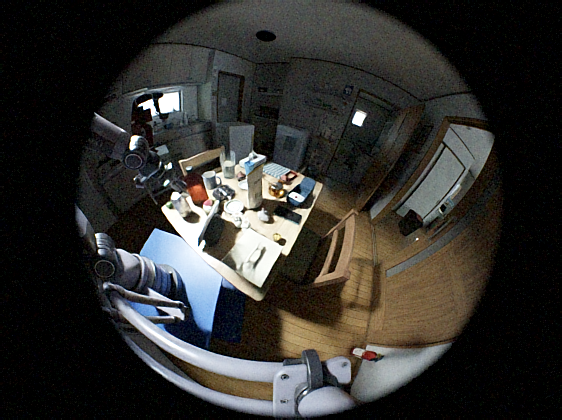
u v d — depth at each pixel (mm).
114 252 86
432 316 225
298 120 2176
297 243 765
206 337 214
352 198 2265
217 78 1389
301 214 632
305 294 876
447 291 234
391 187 1545
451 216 435
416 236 1884
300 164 2459
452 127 700
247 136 1613
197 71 851
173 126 1135
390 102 1230
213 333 463
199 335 208
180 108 1243
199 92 1263
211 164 2018
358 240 1472
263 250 363
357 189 2345
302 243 774
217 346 400
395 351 244
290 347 522
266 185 751
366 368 273
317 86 1608
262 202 630
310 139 2232
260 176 520
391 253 1401
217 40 602
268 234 497
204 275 391
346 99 1566
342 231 1534
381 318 609
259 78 2039
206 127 1572
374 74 1048
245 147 1713
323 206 1840
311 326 672
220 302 658
